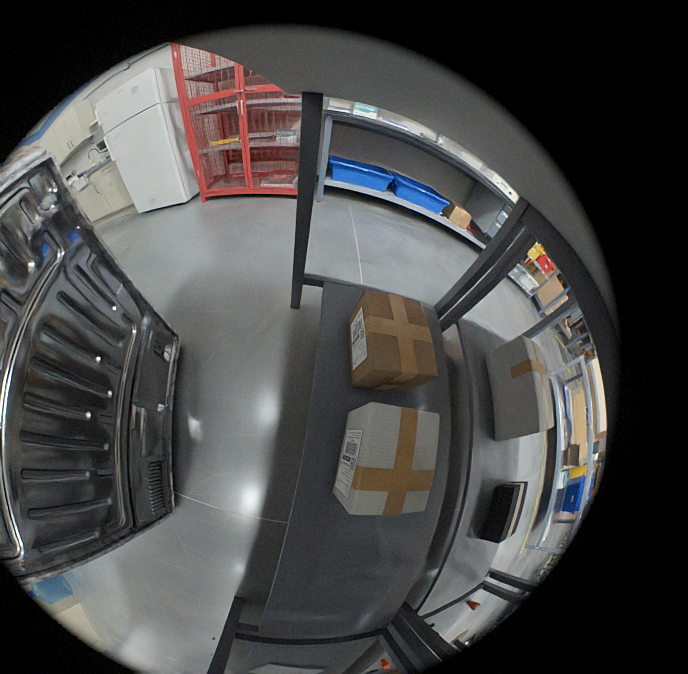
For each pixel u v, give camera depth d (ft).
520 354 1.180
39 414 0.495
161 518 1.479
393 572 0.999
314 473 1.500
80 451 0.768
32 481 0.297
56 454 0.554
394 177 3.411
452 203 3.187
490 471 1.290
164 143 2.304
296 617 0.812
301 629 0.698
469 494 1.238
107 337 1.206
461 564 0.790
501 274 1.090
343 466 1.354
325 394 1.754
